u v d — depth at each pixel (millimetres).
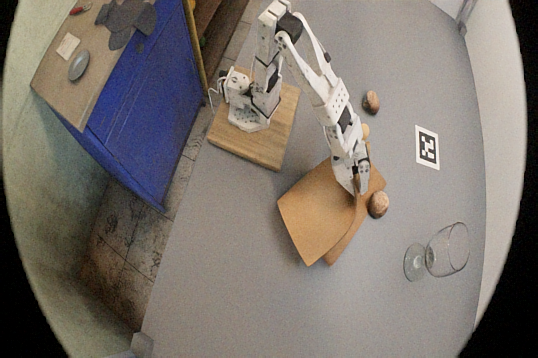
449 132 570
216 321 404
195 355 371
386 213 489
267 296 428
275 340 392
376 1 770
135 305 1115
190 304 415
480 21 613
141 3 760
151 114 1016
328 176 467
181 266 444
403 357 350
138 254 1242
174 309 407
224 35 1751
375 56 663
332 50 663
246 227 481
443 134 568
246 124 533
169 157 1276
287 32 321
